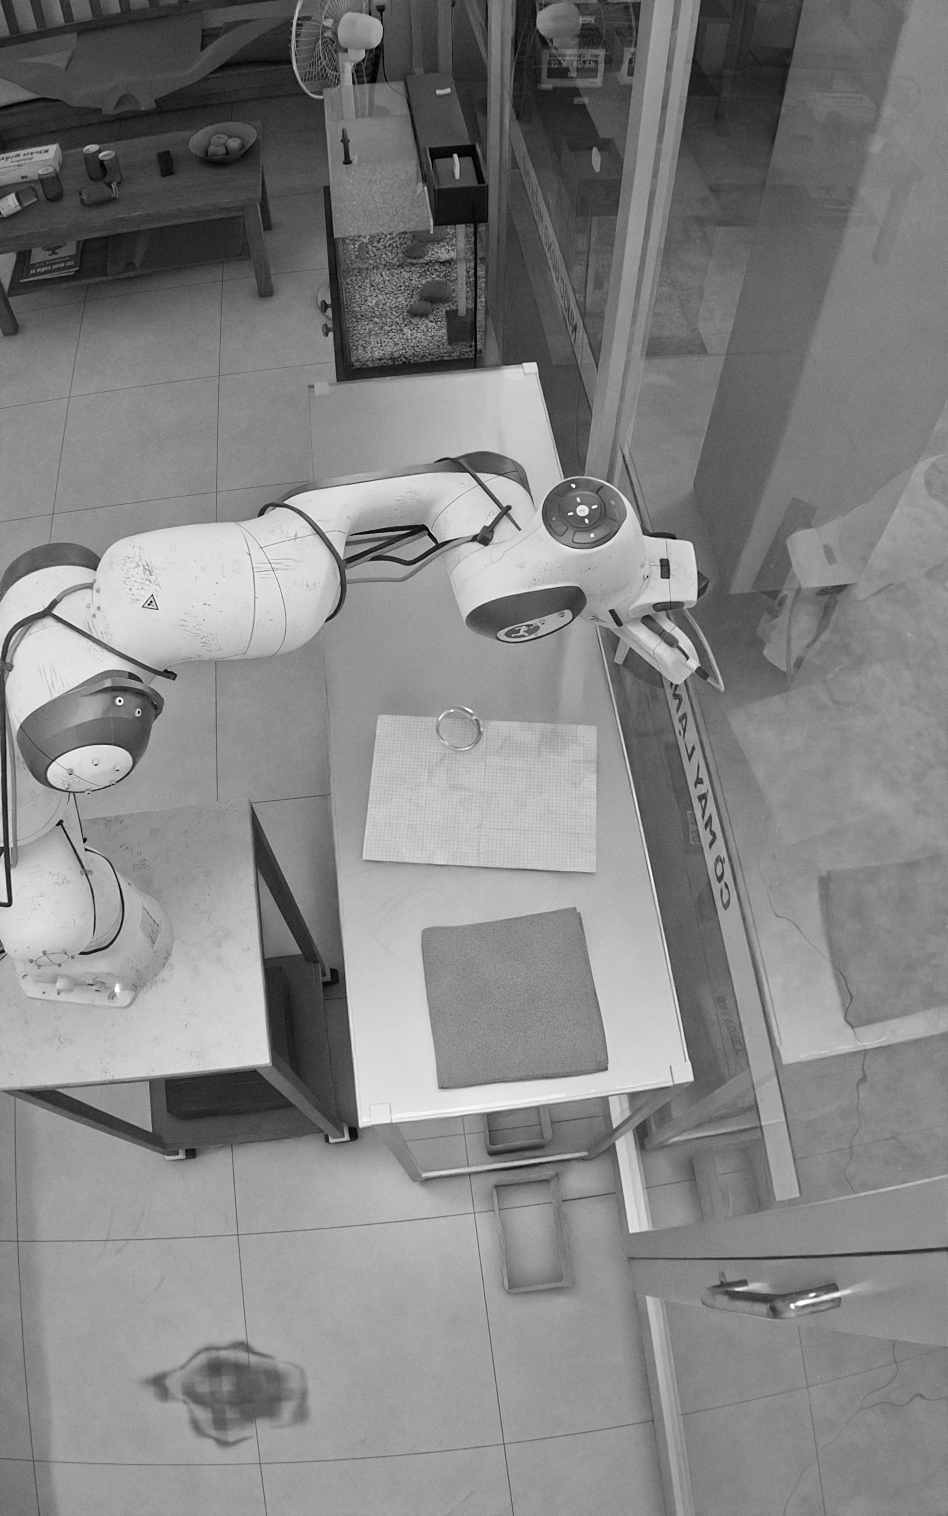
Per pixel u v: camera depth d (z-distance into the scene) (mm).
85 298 3464
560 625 952
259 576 788
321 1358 1909
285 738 2605
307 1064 2005
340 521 861
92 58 3616
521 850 1337
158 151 3205
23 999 1318
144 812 1450
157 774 2560
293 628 816
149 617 759
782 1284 1007
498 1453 1807
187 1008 1315
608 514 869
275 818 2500
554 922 1274
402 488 915
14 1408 1826
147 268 3281
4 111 3447
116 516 2963
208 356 3286
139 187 3097
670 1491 1673
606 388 1422
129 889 1249
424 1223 2048
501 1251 1965
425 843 1344
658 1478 1768
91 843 1428
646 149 1086
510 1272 1996
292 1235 2036
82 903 1020
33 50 3721
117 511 2972
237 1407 1852
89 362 3294
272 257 3537
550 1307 1958
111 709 764
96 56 3623
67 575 820
